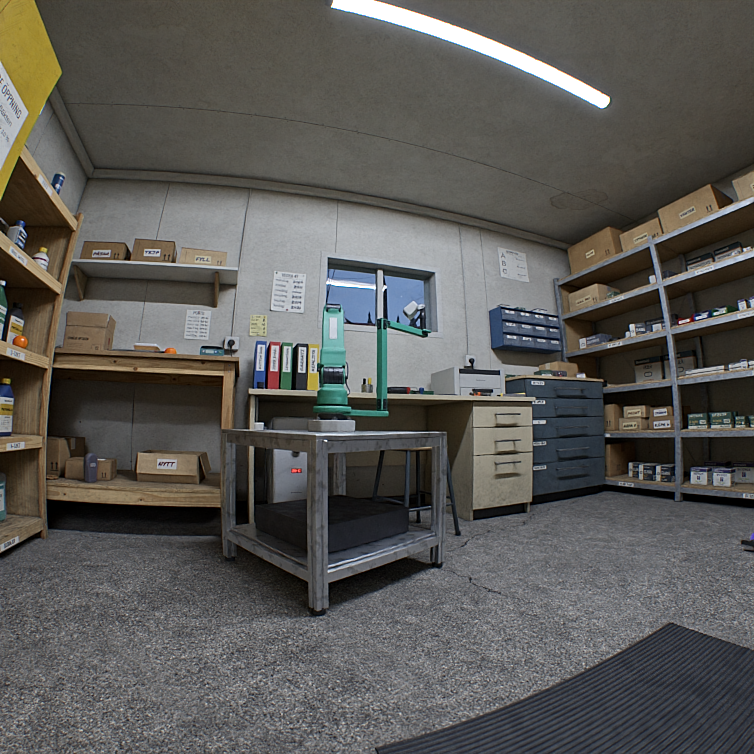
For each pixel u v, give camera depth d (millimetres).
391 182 2558
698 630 650
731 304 2058
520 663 668
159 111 1711
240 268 2400
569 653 679
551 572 1185
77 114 1600
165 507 2050
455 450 2213
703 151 1794
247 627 840
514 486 2093
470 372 2338
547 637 763
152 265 1992
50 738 347
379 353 1592
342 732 480
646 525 1599
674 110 1532
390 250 2761
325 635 827
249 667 662
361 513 1282
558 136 1936
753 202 1540
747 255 1617
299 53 1428
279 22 1241
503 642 766
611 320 3102
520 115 1803
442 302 2831
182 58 1375
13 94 706
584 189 2454
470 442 2072
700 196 1896
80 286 1983
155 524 1719
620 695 498
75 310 2029
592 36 1202
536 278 3183
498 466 2076
